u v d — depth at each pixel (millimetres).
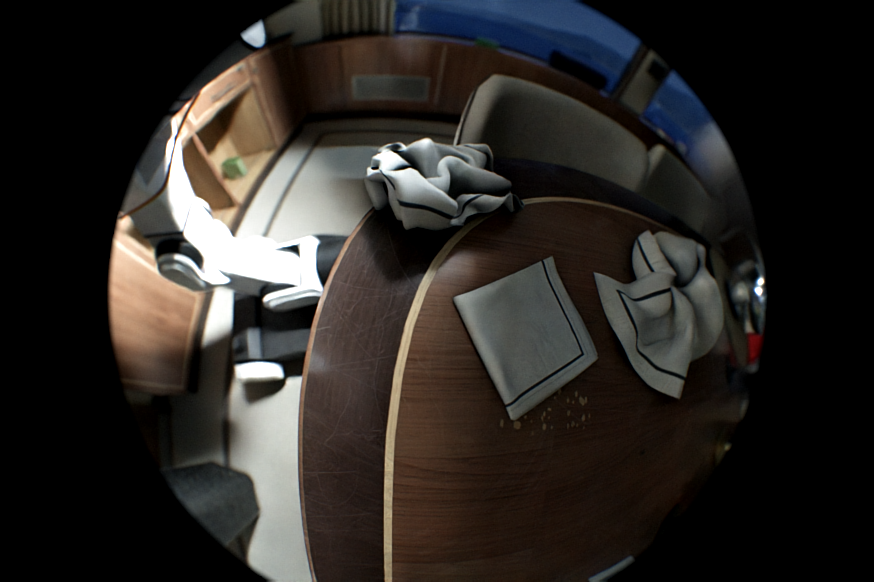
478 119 325
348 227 1054
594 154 382
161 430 454
